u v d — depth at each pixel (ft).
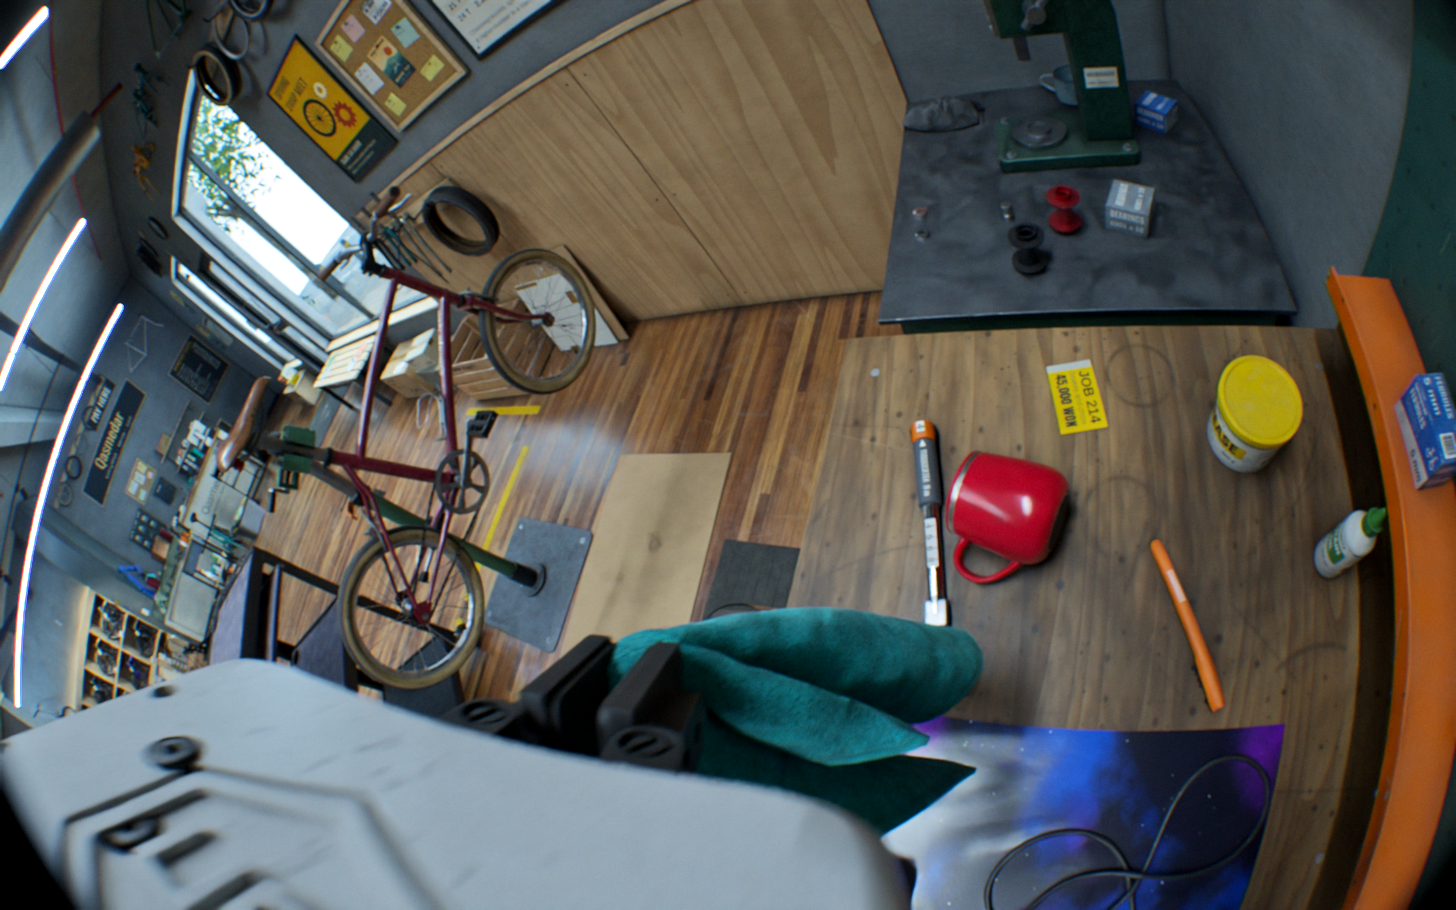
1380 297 0.825
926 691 0.747
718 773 0.426
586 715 0.329
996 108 3.307
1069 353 1.858
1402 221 0.656
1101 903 0.872
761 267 6.693
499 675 6.140
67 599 9.038
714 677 0.417
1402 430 0.673
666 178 5.711
